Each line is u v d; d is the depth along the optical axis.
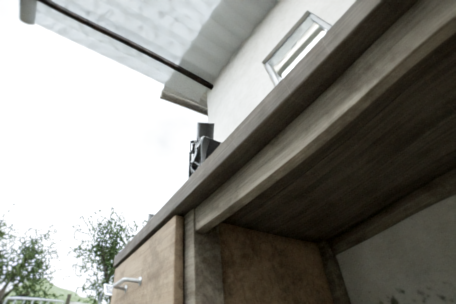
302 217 0.509
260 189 0.316
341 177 0.404
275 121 0.295
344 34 0.217
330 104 0.248
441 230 0.446
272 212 0.474
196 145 0.725
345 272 0.608
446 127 0.328
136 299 0.450
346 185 0.428
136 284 0.482
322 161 0.363
